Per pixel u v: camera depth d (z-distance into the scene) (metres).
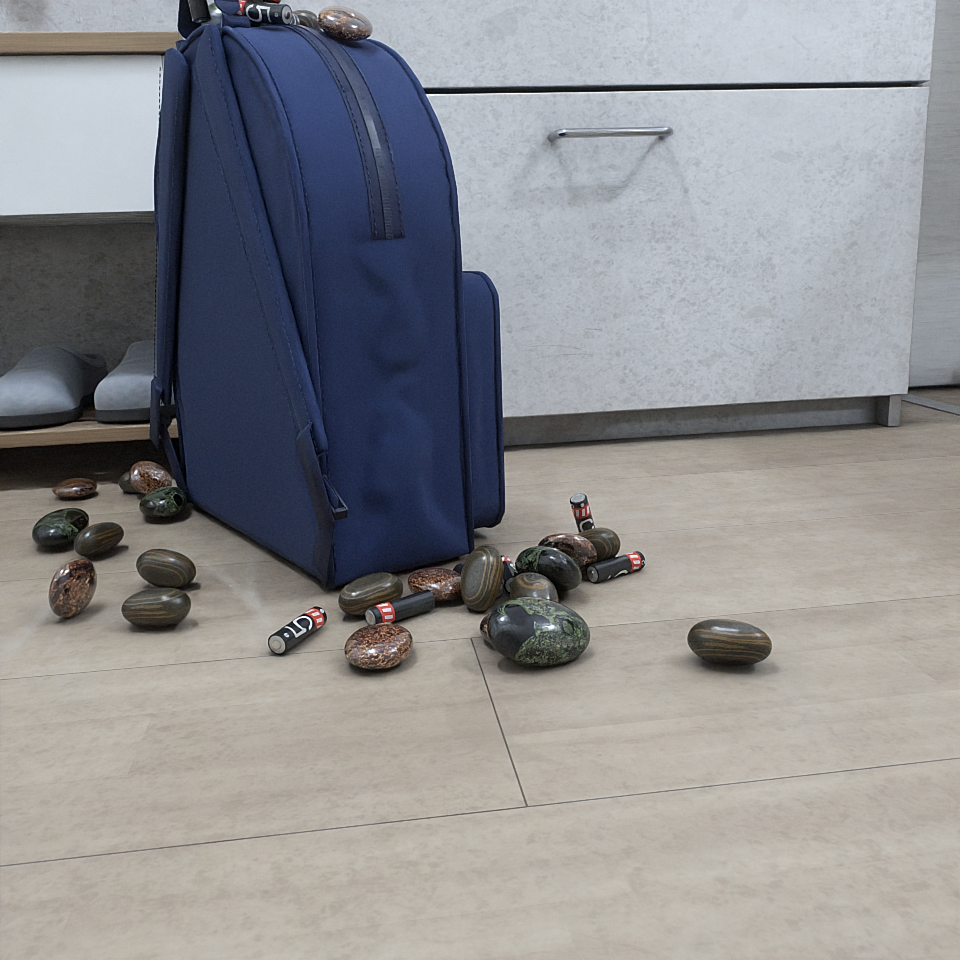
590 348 1.126
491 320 0.759
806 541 0.774
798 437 1.177
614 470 1.040
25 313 1.307
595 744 0.472
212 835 0.409
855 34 1.085
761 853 0.383
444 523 0.735
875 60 1.095
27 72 0.935
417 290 0.688
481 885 0.370
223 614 0.661
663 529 0.820
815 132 1.104
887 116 1.112
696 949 0.333
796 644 0.579
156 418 0.931
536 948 0.336
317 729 0.496
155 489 0.916
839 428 1.223
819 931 0.339
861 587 0.669
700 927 0.343
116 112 0.954
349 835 0.405
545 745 0.472
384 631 0.571
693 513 0.865
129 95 0.952
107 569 0.767
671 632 0.604
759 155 1.101
